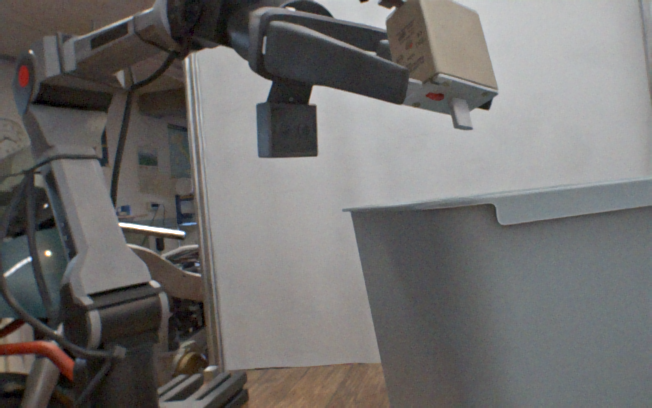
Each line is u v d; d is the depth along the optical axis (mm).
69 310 464
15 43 3148
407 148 752
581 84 722
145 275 521
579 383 216
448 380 238
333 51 226
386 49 301
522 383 208
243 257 787
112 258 502
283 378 720
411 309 285
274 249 779
